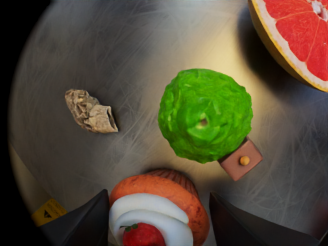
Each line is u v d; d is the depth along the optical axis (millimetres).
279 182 141
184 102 83
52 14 135
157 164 146
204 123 80
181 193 98
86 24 135
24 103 153
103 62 139
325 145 134
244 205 145
